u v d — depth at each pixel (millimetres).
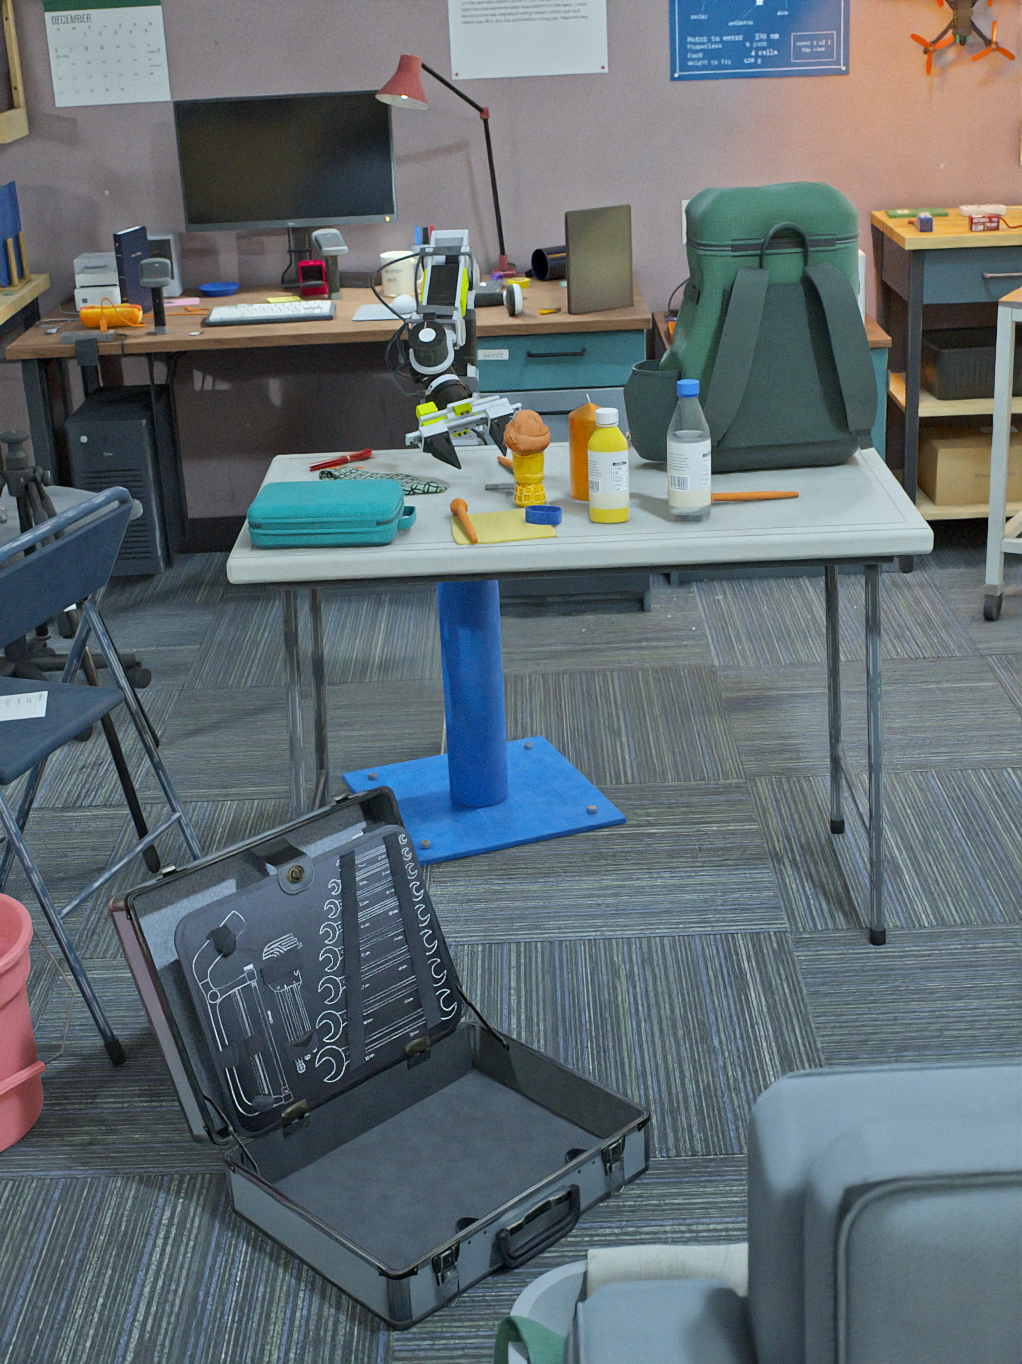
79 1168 2609
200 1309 2324
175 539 4818
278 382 5088
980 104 4814
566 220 4301
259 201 4708
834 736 3388
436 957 2719
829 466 3062
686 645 4404
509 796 3649
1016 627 4413
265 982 2529
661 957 3076
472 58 4774
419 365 3063
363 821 2774
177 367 5073
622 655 4362
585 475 2922
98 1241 2457
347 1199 2505
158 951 2535
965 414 4657
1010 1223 1184
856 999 2927
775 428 2986
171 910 2557
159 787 3794
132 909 2464
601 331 4350
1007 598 4602
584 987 3000
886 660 4256
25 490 3406
